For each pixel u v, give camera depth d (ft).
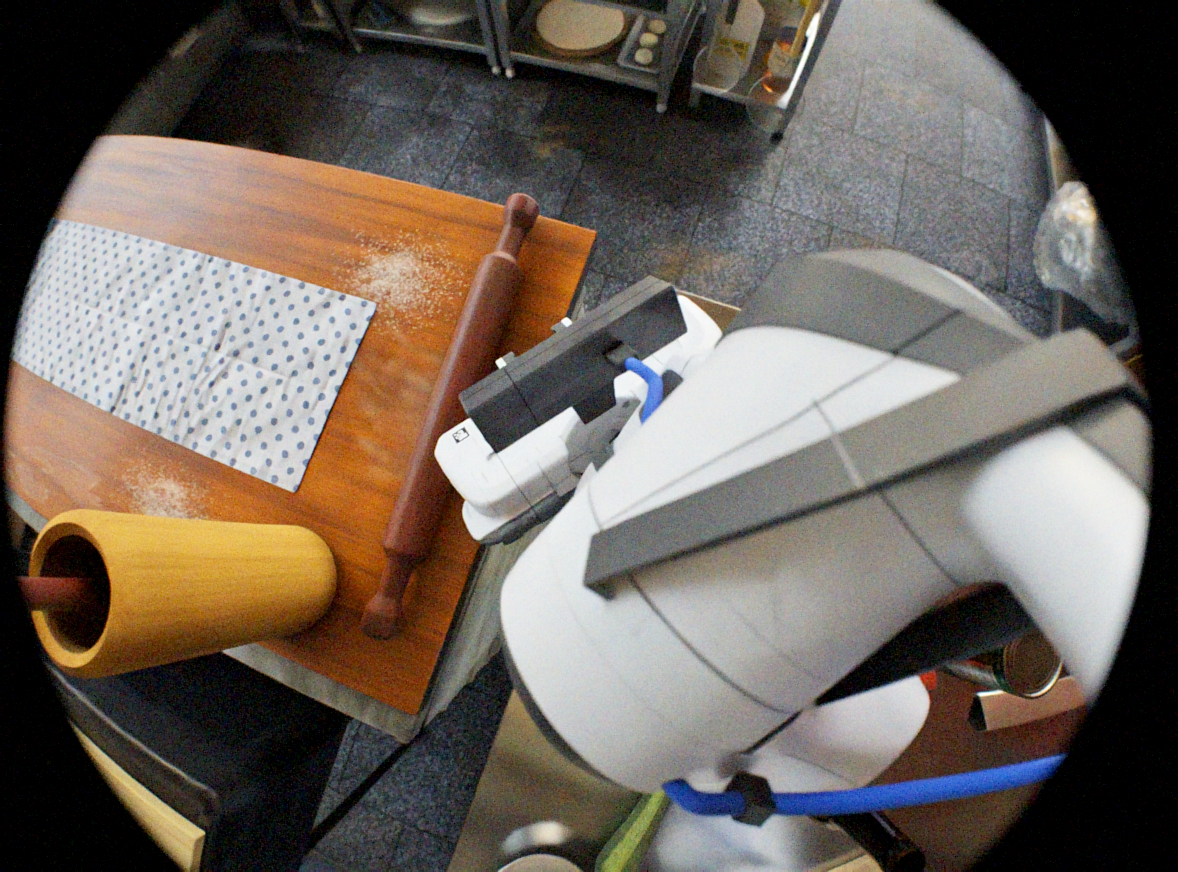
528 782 1.518
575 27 4.868
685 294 1.806
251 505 1.681
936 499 0.305
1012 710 1.455
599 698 0.406
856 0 5.441
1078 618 0.189
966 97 5.108
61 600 0.772
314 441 1.710
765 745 0.442
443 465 1.034
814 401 0.351
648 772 0.417
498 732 1.551
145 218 1.938
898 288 0.329
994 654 1.237
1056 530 0.207
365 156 5.129
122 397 1.774
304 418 1.727
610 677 0.402
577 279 1.797
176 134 5.368
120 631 0.806
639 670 0.393
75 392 1.790
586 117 5.120
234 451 1.715
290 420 1.728
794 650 0.369
